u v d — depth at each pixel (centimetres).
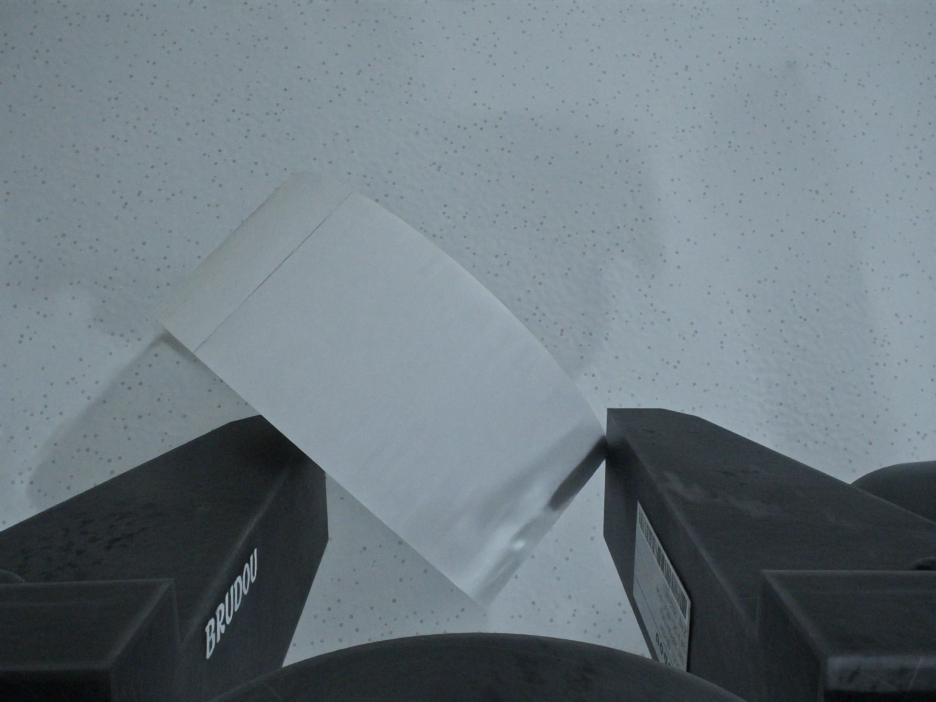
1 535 9.1
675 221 20.7
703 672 8.4
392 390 10.9
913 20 22.8
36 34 20.4
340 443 10.7
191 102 20.3
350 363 10.9
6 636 5.8
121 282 19.1
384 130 20.6
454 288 11.3
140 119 20.1
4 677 5.4
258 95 20.5
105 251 19.2
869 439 19.8
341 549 18.1
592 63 21.6
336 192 12.1
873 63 22.4
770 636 6.5
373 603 17.9
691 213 20.8
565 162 20.8
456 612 18.1
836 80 22.1
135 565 8.3
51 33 20.4
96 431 18.3
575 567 18.5
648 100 21.5
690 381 19.8
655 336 20.0
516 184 20.6
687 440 12.1
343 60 21.0
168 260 19.3
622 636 18.2
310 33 21.1
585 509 18.8
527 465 11.9
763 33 22.3
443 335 11.1
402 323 11.1
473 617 18.1
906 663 5.5
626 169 21.0
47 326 18.7
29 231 19.2
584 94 21.4
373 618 17.9
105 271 19.1
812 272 20.7
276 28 21.0
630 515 12.0
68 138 19.8
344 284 11.3
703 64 21.9
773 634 6.5
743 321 20.3
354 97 20.7
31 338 18.6
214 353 11.2
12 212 19.3
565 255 20.3
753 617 7.2
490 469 11.5
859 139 21.8
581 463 12.9
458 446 11.2
